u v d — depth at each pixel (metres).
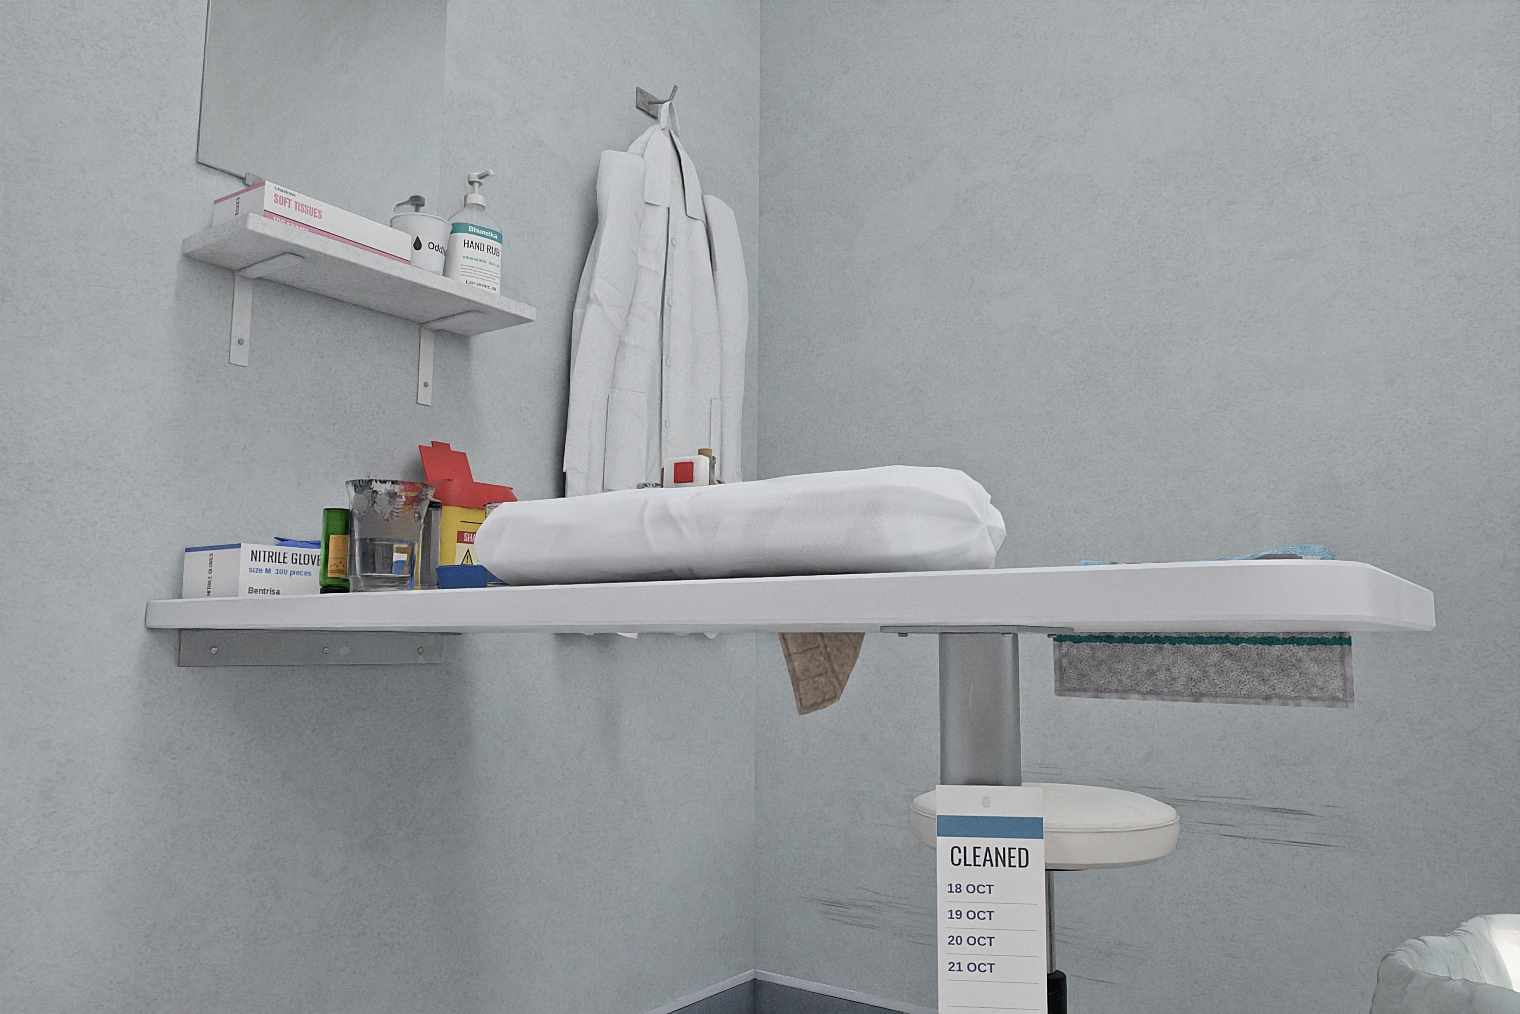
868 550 0.766
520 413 1.774
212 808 1.333
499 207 1.767
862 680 2.091
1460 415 1.566
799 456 2.229
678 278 2.000
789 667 1.313
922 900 1.973
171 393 1.327
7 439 1.183
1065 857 1.305
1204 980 1.687
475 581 1.243
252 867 1.369
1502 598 1.515
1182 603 0.605
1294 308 1.710
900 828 2.013
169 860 1.289
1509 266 1.550
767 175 2.353
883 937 2.010
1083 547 1.867
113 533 1.263
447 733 1.618
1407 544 1.588
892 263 2.147
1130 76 1.904
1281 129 1.749
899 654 2.051
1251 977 1.649
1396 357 1.621
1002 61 2.052
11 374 1.190
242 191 1.325
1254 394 1.732
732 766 2.157
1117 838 1.310
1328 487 1.656
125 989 1.241
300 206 1.336
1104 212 1.906
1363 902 1.575
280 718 1.411
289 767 1.417
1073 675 1.112
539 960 1.730
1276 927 1.637
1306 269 1.706
